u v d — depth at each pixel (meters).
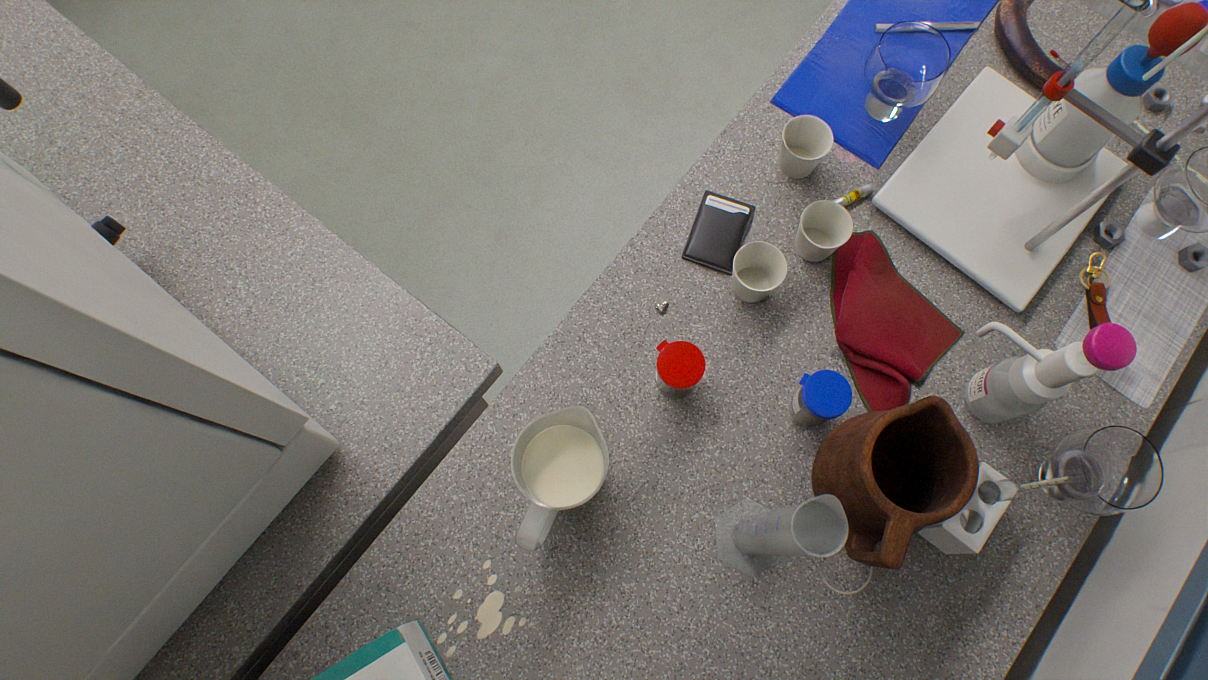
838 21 0.988
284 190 1.920
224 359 0.645
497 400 0.849
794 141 0.926
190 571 0.704
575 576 0.798
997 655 0.779
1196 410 0.881
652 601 0.791
